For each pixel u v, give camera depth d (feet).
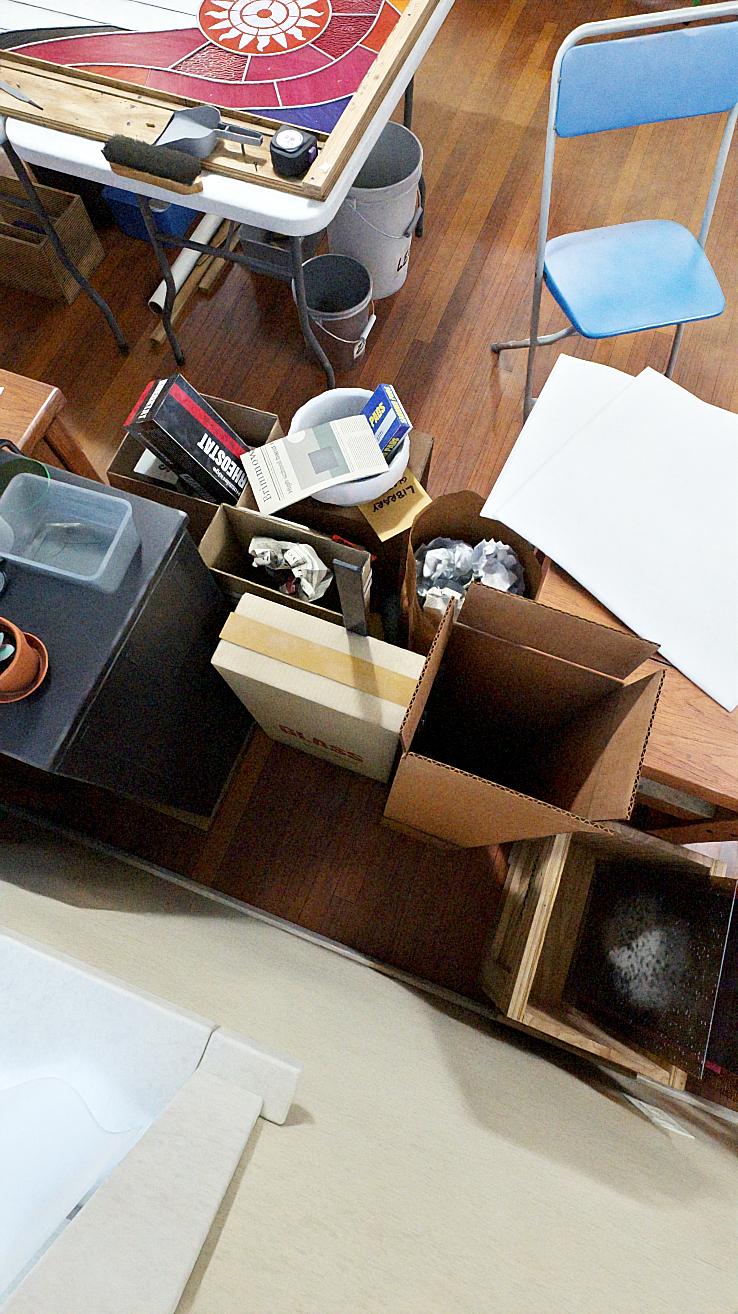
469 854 4.894
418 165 5.668
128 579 2.672
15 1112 1.293
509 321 6.639
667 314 4.824
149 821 4.990
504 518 3.562
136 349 6.547
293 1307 0.951
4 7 4.341
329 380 5.844
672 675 3.303
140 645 2.798
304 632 3.228
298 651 3.189
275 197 3.829
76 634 2.592
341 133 3.827
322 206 3.805
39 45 4.202
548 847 3.884
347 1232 1.196
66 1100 1.426
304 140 3.689
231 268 6.908
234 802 5.034
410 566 4.030
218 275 6.828
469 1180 1.638
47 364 6.489
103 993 1.599
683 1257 1.701
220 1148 1.217
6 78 4.114
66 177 6.577
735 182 7.299
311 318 5.796
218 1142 1.236
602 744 1.895
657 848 3.807
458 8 8.408
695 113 4.494
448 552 4.231
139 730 3.104
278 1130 1.487
